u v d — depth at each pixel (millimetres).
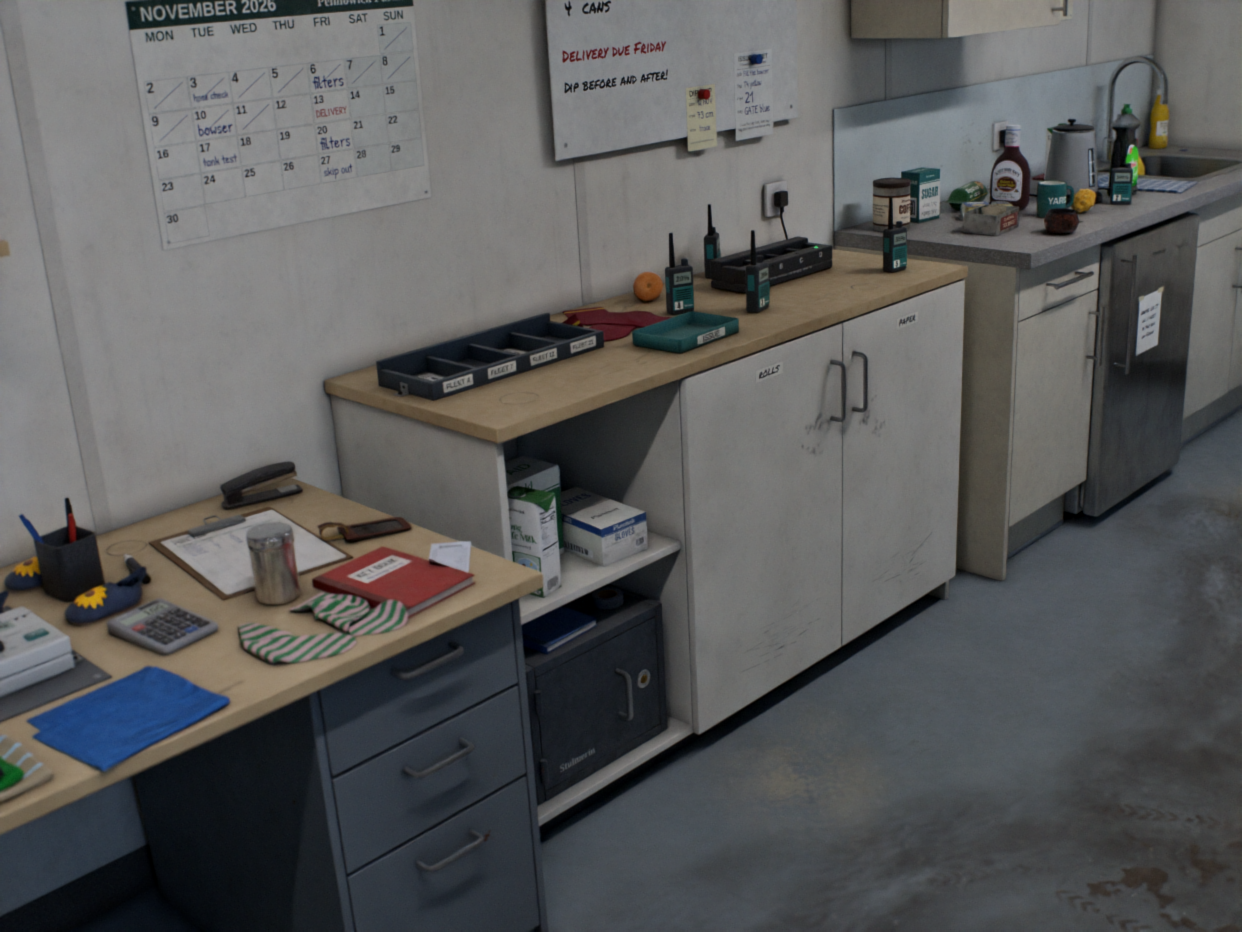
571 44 2952
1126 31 4830
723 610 2922
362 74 2622
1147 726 3007
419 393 2549
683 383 2689
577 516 2759
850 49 3700
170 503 2518
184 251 2436
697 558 2822
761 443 2898
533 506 2538
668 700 2988
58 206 2255
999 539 3708
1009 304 3487
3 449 2272
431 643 2087
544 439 3035
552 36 2909
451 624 2054
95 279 2328
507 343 2836
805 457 3023
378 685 2029
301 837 2094
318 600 2068
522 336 2803
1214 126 4934
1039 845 2631
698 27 3222
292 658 1932
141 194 2355
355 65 2607
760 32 3383
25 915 2466
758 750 3011
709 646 2913
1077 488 4031
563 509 2799
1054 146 3991
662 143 3253
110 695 1853
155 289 2411
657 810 2818
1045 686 3198
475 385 2590
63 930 2528
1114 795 2771
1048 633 3443
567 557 2770
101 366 2368
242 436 2599
